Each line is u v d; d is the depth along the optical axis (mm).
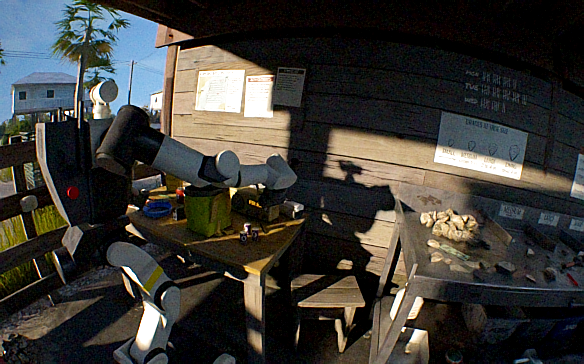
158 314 816
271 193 895
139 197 1008
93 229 520
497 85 1044
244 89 1499
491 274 673
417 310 1144
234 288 1771
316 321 1529
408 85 1218
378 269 1519
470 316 1118
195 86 1607
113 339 985
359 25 1180
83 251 486
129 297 1380
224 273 945
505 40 925
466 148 1191
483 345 955
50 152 349
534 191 1087
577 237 957
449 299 636
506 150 1108
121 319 1161
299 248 1532
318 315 1303
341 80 1324
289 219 1392
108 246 575
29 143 797
